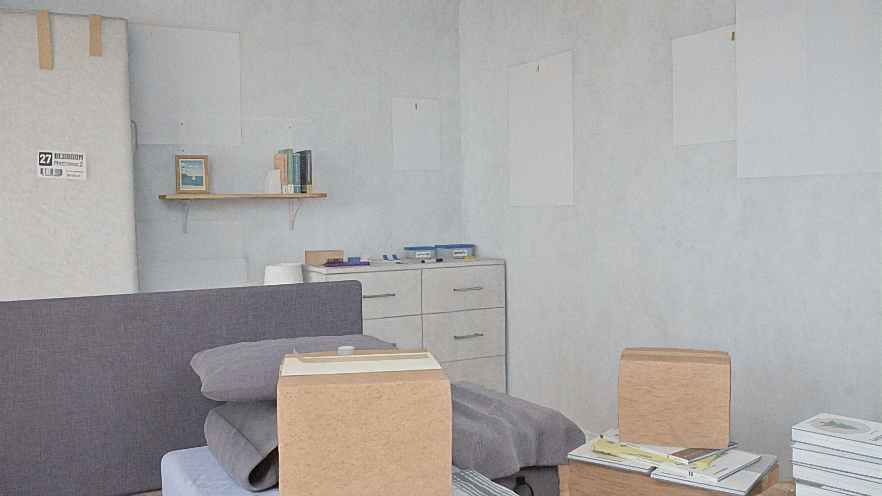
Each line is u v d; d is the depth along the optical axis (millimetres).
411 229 4301
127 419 2216
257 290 2396
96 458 2177
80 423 2152
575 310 3594
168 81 3627
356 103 4109
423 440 1518
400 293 3760
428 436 1520
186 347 2293
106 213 3245
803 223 2533
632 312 3263
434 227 4373
